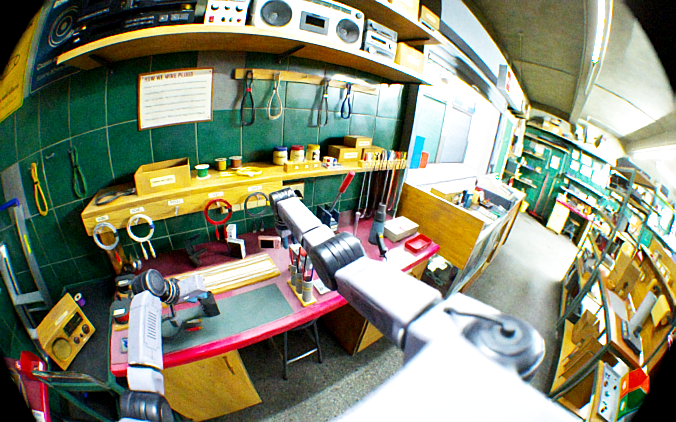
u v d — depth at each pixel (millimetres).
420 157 6544
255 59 752
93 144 481
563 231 3781
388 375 1235
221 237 1034
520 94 1666
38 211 330
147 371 237
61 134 345
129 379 203
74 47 154
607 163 2333
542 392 828
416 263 1063
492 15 1324
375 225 1105
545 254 2781
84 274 586
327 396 1080
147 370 239
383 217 1085
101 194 526
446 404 73
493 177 1910
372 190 1520
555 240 3334
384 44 782
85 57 224
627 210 1907
